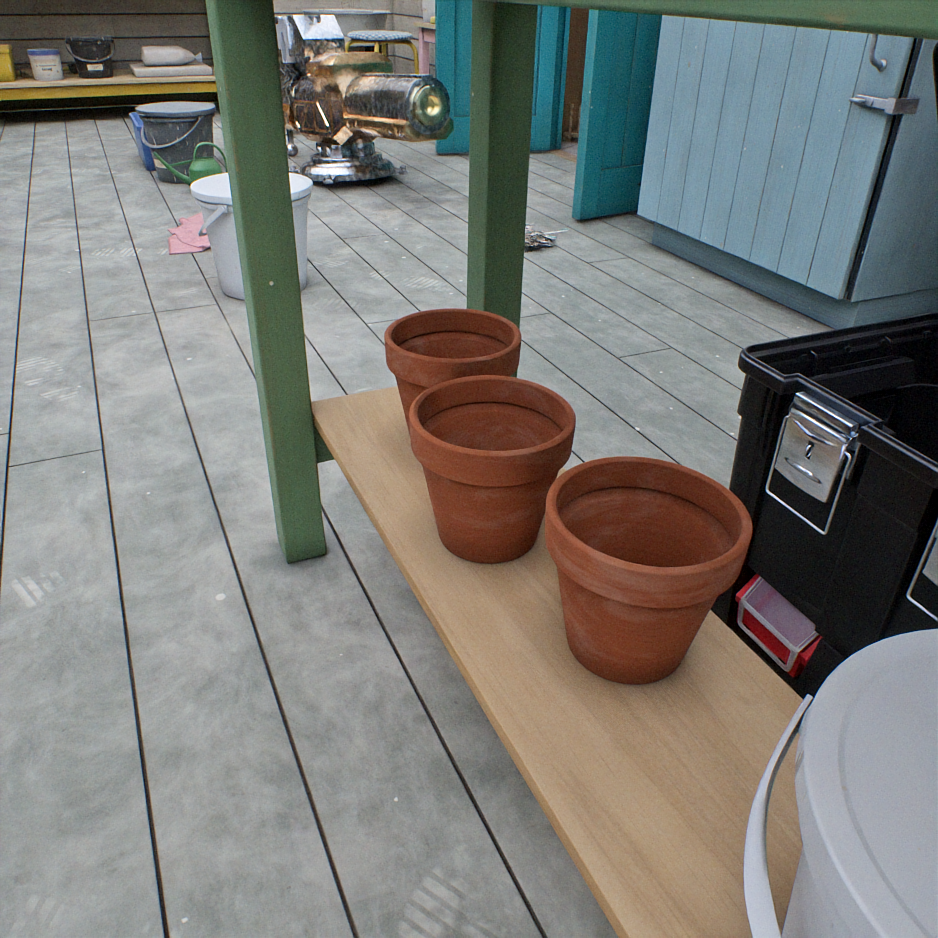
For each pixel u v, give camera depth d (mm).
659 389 1546
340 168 2881
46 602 989
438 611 679
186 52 4269
